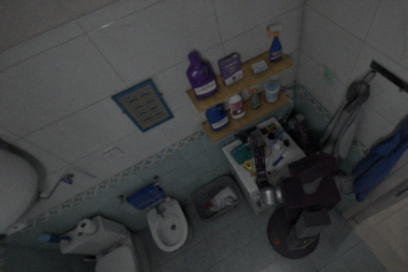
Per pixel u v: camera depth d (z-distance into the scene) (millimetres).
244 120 1621
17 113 994
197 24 1091
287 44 1492
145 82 1172
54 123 1112
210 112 1438
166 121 1457
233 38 1251
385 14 930
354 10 1047
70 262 2060
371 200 1709
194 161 2021
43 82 953
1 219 880
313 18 1308
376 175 1308
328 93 1540
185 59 1203
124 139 1416
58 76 964
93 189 1627
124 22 933
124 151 1495
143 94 1230
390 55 1000
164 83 1252
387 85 1091
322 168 945
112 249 2112
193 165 2064
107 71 1049
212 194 2687
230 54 1325
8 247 1611
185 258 2374
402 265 2080
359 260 2147
